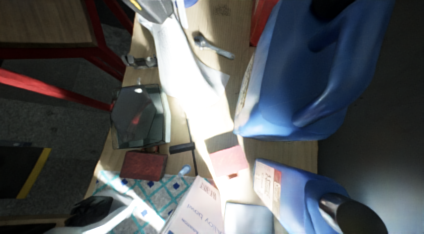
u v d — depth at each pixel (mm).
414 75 270
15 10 400
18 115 1285
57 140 1257
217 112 381
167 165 359
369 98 315
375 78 315
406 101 269
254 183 325
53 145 1251
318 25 174
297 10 179
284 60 170
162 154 341
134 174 317
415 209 246
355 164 317
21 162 1228
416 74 268
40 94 1313
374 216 136
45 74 1340
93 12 446
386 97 292
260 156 364
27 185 1203
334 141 369
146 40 411
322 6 163
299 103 163
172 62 273
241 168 329
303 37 174
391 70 297
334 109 120
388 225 270
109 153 362
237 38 416
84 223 295
